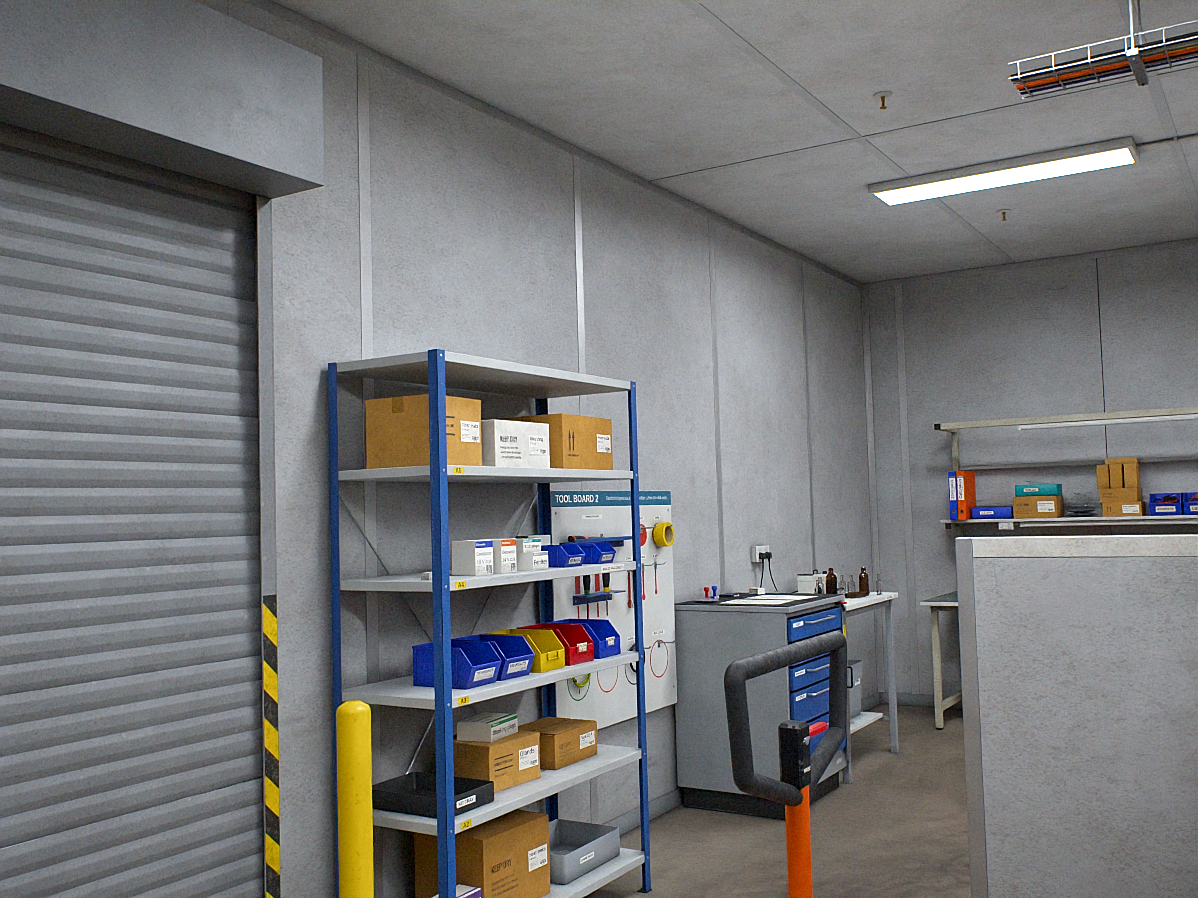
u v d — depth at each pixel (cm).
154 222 297.1
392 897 362.9
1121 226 652.3
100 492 277.9
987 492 749.6
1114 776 309.6
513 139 442.9
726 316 603.0
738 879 420.7
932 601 681.9
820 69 404.5
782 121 458.0
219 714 302.9
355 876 288.6
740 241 623.8
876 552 788.5
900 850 450.2
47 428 267.1
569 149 477.3
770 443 644.7
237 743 306.8
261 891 310.0
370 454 344.6
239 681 309.0
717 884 415.7
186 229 305.7
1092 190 574.1
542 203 458.0
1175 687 302.2
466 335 411.0
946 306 767.9
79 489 273.5
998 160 518.9
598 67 396.9
